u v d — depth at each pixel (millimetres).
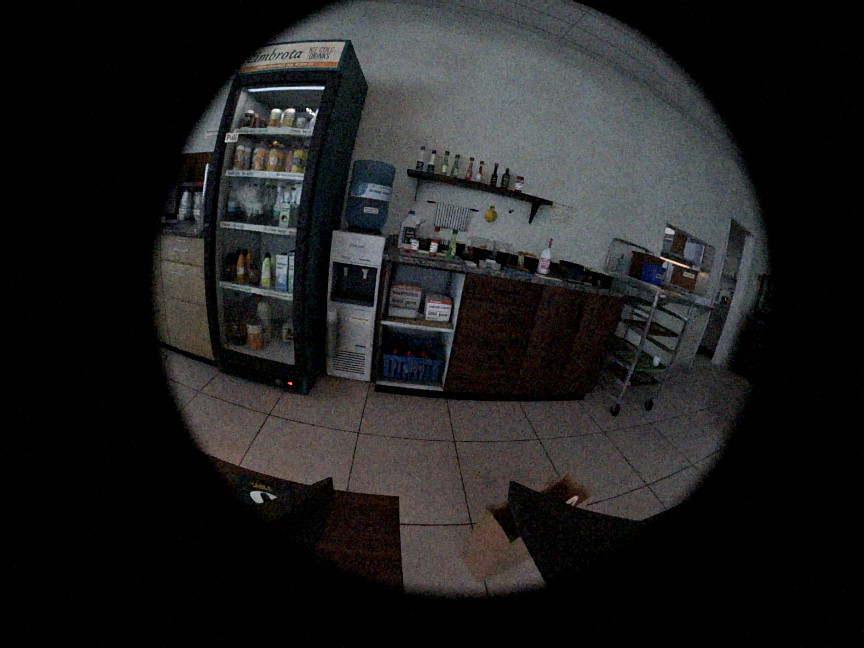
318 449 1069
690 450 1305
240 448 876
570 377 1796
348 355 1633
